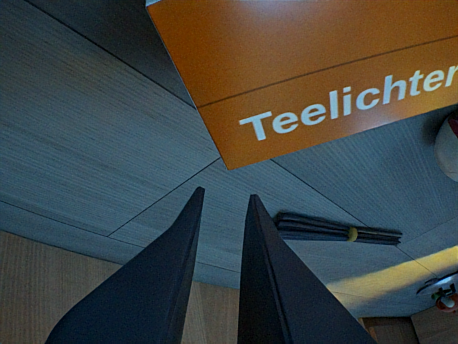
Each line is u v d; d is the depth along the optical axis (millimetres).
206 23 84
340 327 62
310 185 253
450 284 772
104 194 221
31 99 149
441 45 99
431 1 84
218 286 413
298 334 59
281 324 62
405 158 246
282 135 125
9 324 204
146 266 72
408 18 89
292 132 124
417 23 91
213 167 216
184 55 91
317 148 217
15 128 161
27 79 139
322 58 99
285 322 62
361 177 257
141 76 152
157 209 246
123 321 56
